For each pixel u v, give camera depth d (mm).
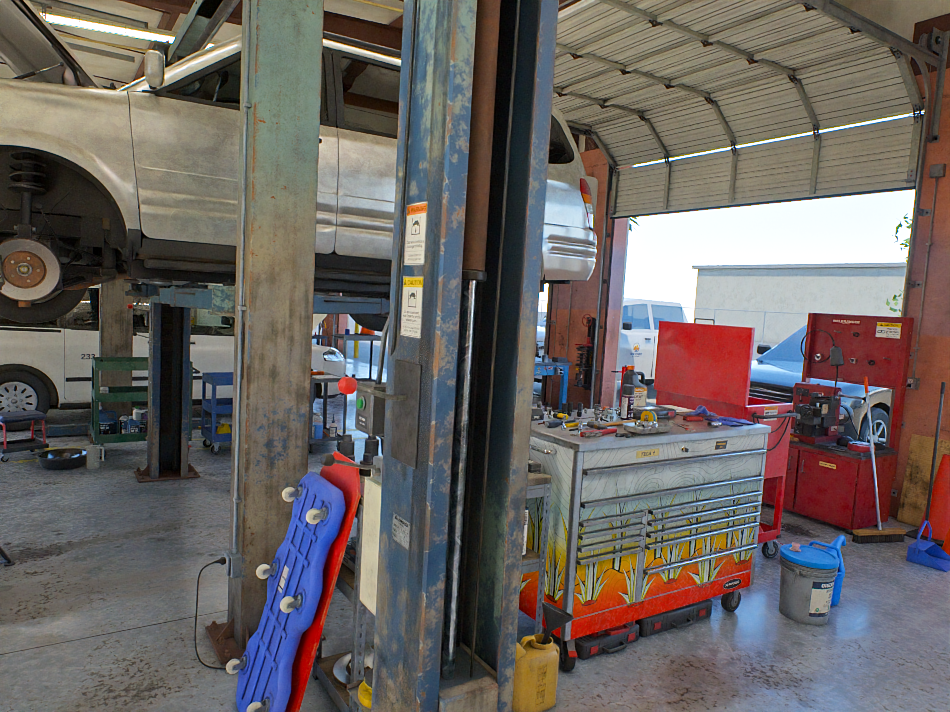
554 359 9082
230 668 2716
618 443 3118
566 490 3073
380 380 1899
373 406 1845
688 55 5918
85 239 3632
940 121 5659
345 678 2815
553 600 3153
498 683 1777
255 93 2916
